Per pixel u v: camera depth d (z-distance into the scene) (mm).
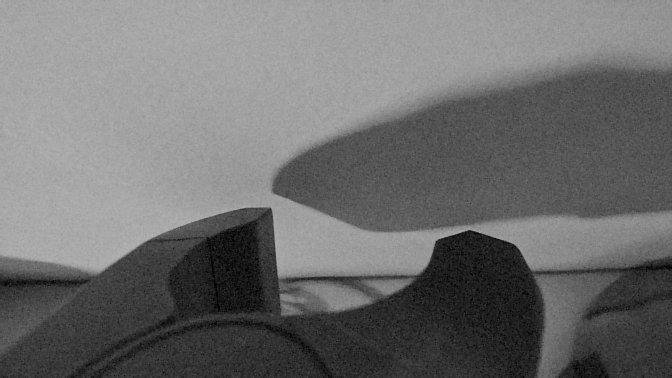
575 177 147
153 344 54
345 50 80
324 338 55
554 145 122
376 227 197
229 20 71
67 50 76
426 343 53
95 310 62
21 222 171
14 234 187
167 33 74
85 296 66
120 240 203
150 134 107
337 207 167
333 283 314
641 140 121
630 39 79
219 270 99
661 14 73
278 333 56
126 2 67
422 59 83
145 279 72
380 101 97
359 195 155
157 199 151
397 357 51
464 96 96
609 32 77
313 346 53
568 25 75
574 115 106
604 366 263
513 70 87
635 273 343
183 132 107
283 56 81
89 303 64
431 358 50
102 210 161
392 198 160
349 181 142
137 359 51
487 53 82
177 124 103
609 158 132
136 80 86
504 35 77
